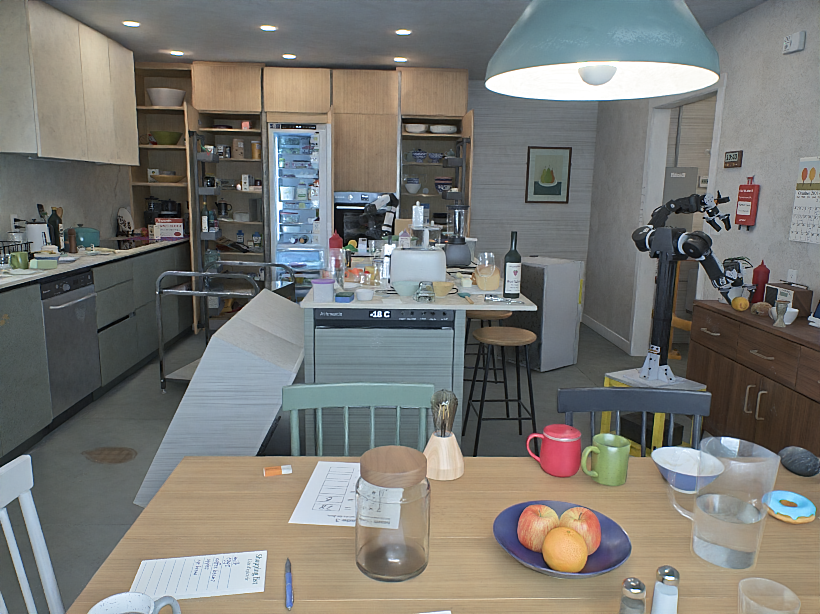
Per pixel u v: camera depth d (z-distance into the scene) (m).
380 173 5.821
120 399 4.070
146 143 6.059
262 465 1.459
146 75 6.052
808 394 2.522
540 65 0.817
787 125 3.357
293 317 3.176
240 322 2.664
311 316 2.614
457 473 1.408
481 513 1.262
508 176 6.484
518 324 4.961
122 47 4.857
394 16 4.028
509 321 5.036
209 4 3.843
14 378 3.045
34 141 3.719
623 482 1.394
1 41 3.610
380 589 1.017
